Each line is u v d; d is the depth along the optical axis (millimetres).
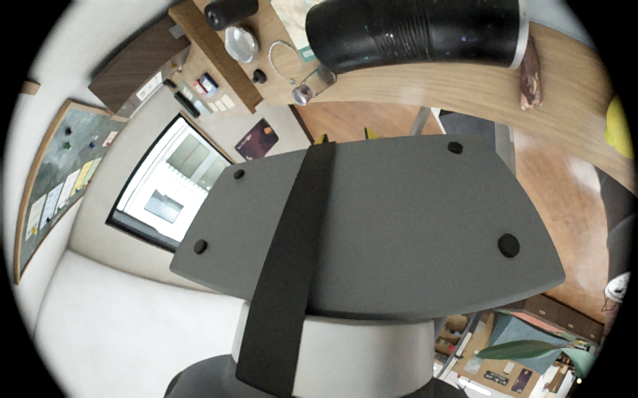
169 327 846
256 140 1578
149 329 679
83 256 541
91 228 603
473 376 1578
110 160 650
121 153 706
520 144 565
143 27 163
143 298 858
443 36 70
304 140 2063
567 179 376
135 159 806
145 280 1030
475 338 2040
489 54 60
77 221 496
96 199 616
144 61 214
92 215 602
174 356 655
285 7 163
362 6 83
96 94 152
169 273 1252
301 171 58
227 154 1406
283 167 68
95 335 287
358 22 96
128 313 627
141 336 578
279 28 211
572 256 490
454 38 66
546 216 641
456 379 2256
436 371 2564
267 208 55
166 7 163
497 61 62
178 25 219
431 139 55
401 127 1173
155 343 625
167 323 863
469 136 50
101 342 293
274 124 1658
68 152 180
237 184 71
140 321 667
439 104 192
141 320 681
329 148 65
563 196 445
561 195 457
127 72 193
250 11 173
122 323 524
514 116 118
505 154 234
